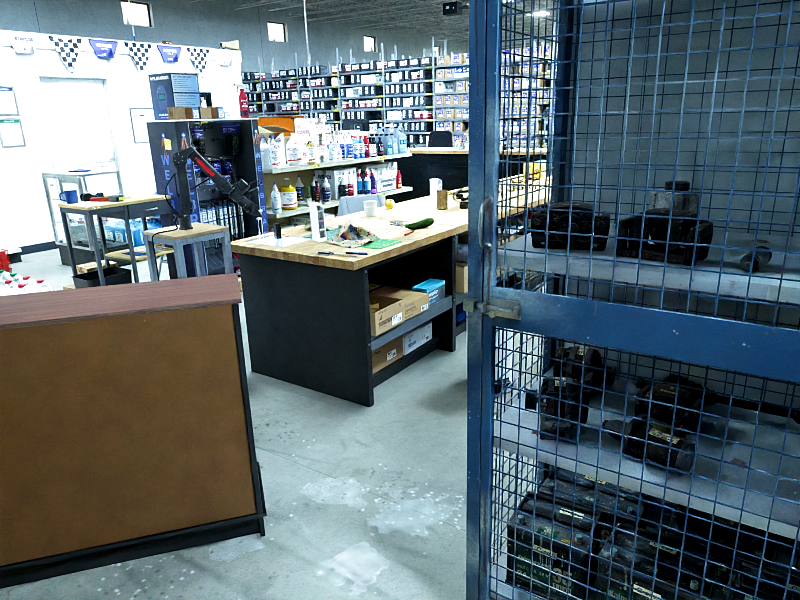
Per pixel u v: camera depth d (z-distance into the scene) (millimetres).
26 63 6709
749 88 1536
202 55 8530
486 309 1434
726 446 1507
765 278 1166
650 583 1484
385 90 12008
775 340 1107
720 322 1153
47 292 2027
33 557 1932
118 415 1884
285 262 3150
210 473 2033
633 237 1344
